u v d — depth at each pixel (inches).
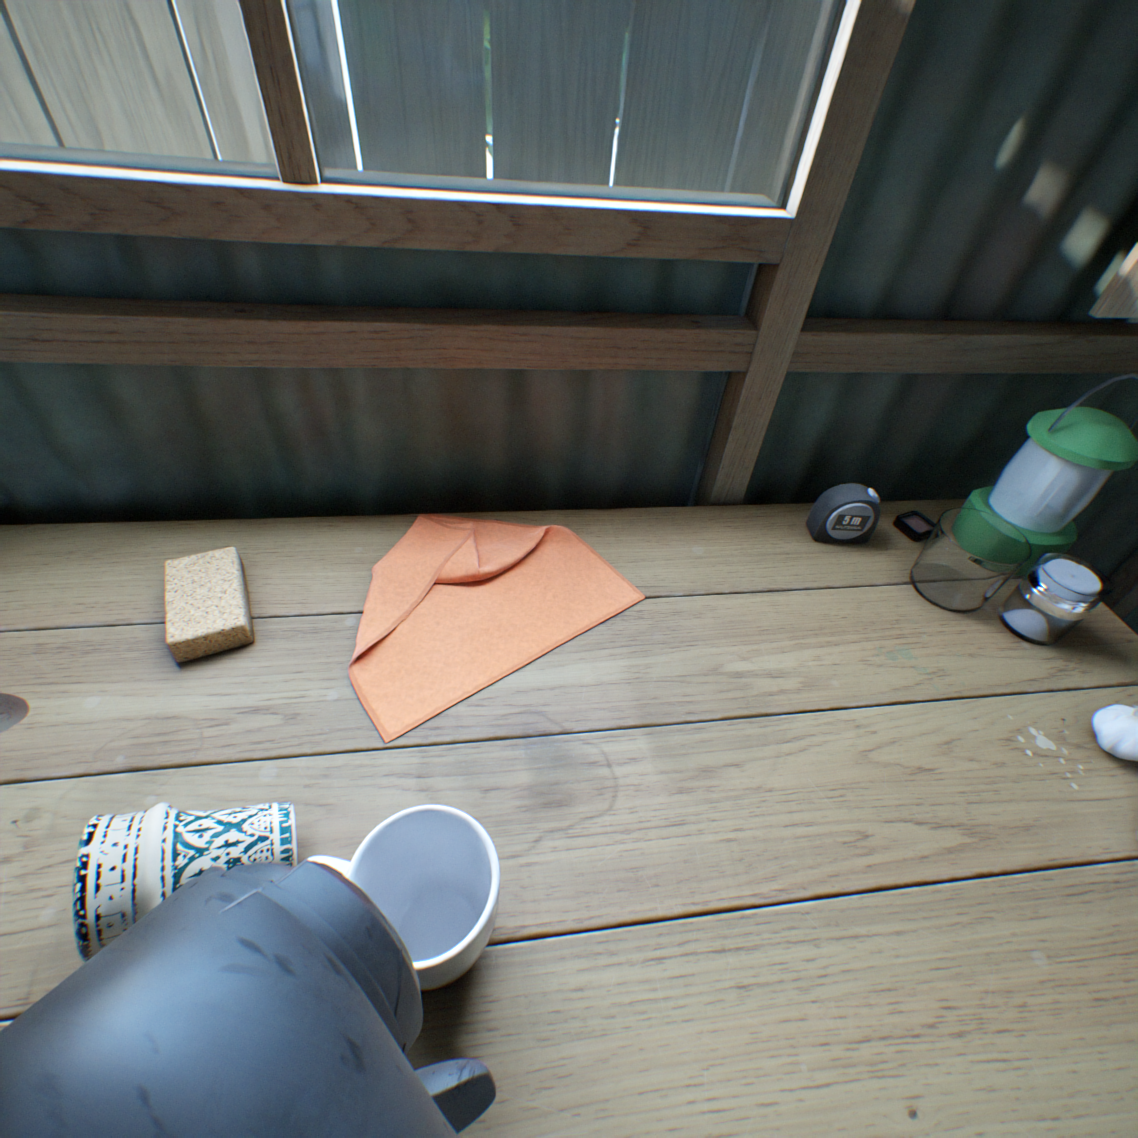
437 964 11.78
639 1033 14.50
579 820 18.05
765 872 17.40
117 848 13.70
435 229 19.89
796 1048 14.55
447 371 25.65
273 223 19.15
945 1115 13.94
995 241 25.30
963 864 18.04
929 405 30.22
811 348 25.07
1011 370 27.29
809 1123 13.63
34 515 27.30
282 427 26.12
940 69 20.73
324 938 4.55
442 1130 4.11
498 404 26.65
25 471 26.00
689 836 17.97
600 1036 14.40
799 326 24.13
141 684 20.15
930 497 34.70
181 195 18.34
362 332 22.04
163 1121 3.24
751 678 22.34
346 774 18.49
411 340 22.50
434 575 24.15
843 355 25.51
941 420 31.45
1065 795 19.95
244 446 26.62
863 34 17.97
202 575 22.27
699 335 23.97
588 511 28.59
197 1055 3.48
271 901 4.57
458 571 24.20
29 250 20.69
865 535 28.09
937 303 26.26
